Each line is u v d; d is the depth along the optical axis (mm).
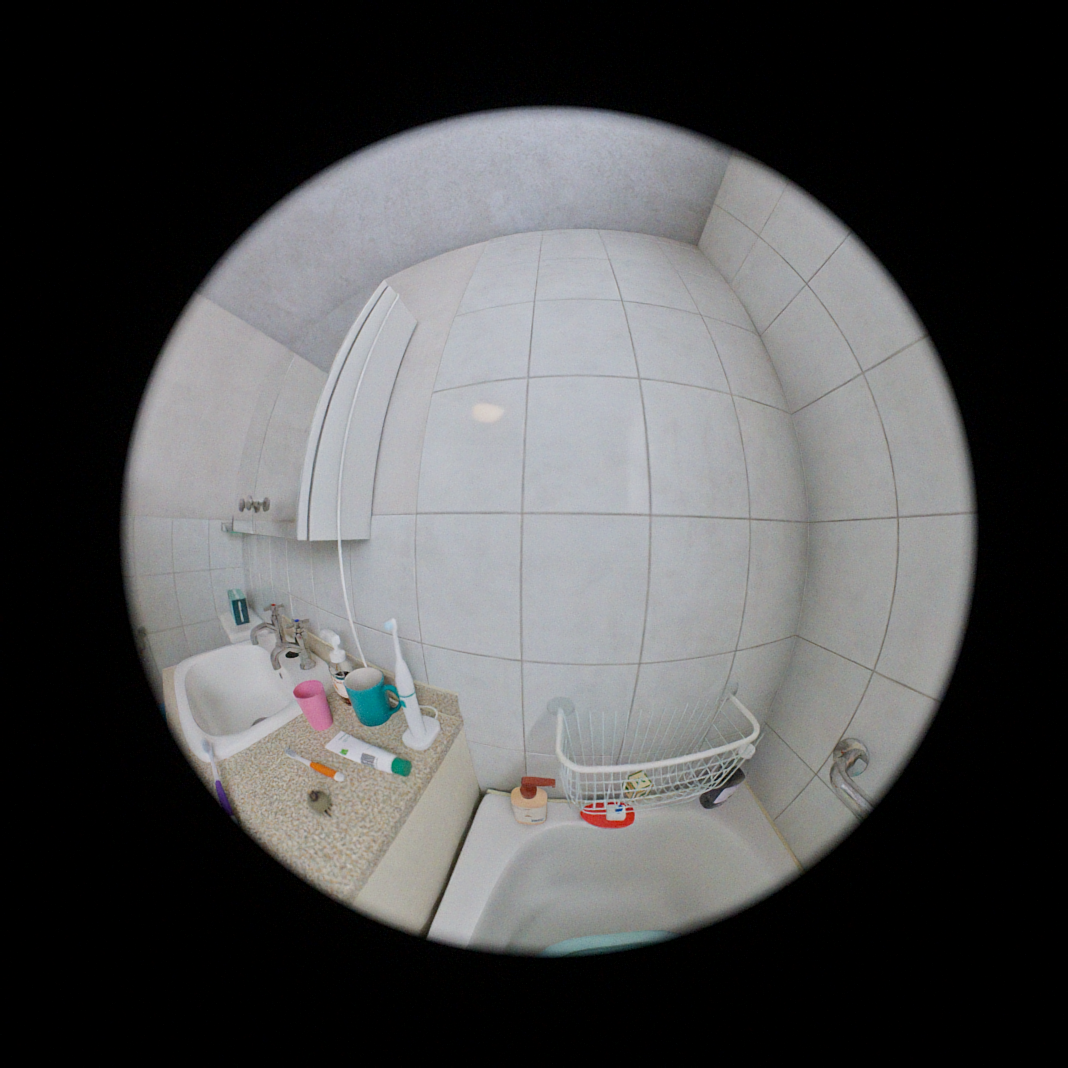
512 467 320
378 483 356
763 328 249
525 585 315
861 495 138
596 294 311
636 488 301
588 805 253
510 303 329
